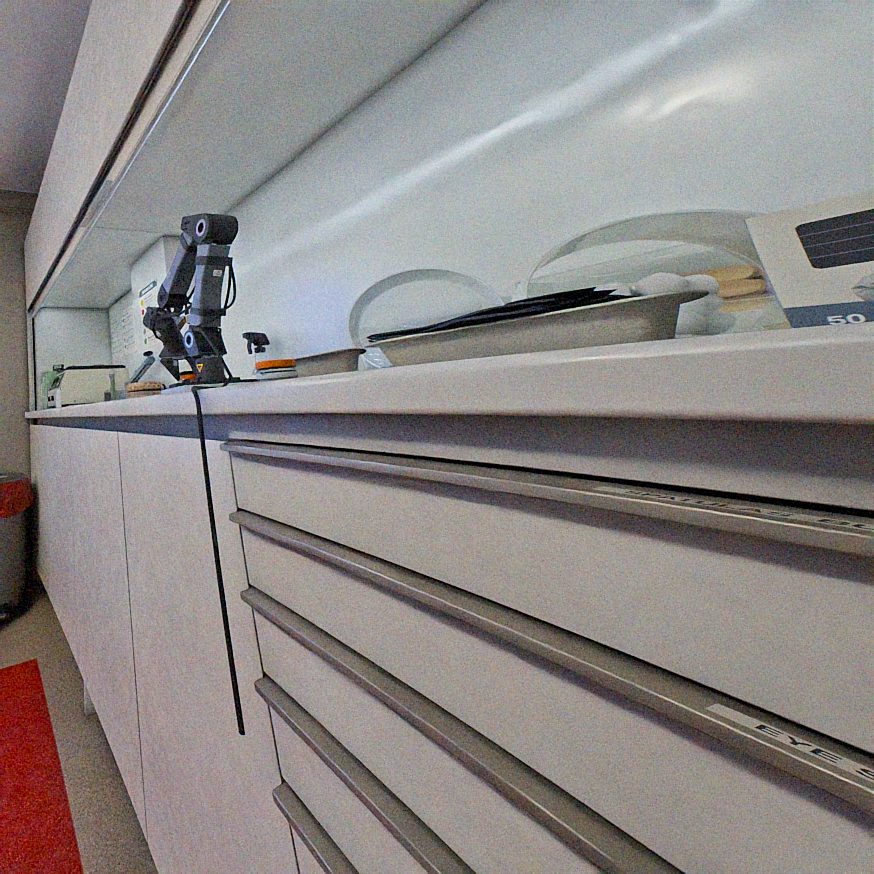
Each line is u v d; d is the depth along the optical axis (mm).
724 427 251
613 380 250
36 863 1047
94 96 1243
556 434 300
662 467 266
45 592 2323
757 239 273
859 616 226
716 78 645
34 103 2076
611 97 715
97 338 2839
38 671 1662
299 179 1245
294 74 957
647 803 282
